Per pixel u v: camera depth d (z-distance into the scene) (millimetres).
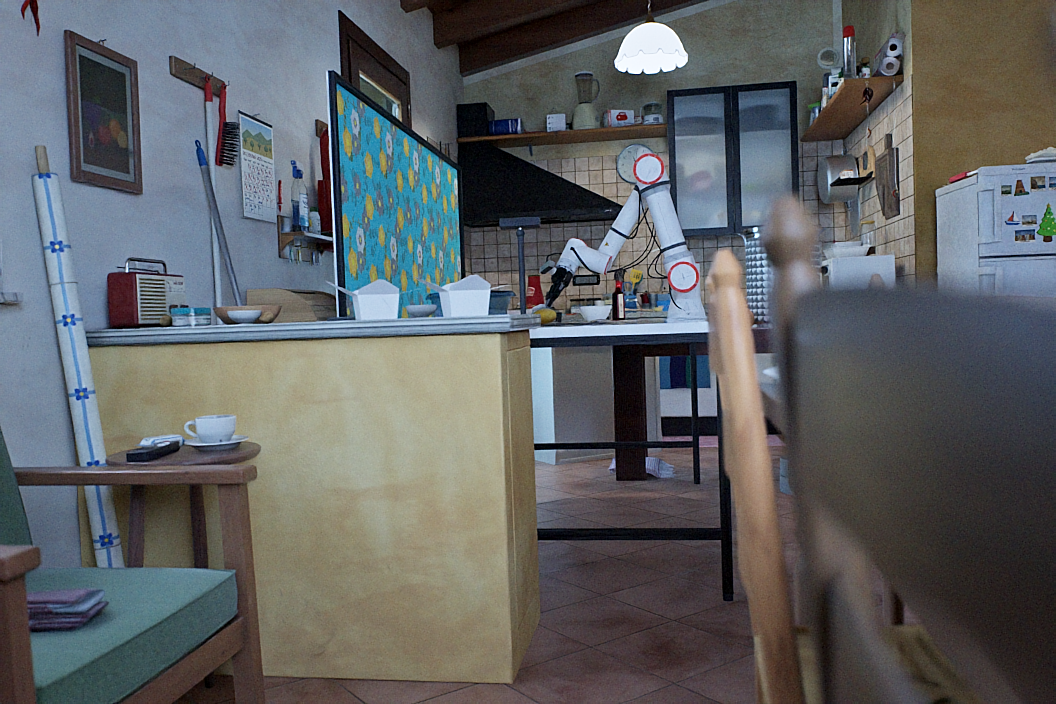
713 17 6585
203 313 2256
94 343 2239
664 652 2292
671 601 2691
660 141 6686
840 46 6452
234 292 2931
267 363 2189
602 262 3460
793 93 6175
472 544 2127
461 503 2126
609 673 2172
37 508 2161
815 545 435
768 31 6527
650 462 4860
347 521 2174
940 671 1033
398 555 2157
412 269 3675
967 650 589
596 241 6788
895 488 212
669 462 5151
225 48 3161
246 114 3264
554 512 3961
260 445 2066
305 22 3877
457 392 2116
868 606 433
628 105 6712
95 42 2383
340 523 2177
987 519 167
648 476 4739
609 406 5389
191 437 2230
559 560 3185
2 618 1130
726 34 6576
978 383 169
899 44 4821
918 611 707
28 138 2169
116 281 2337
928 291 189
